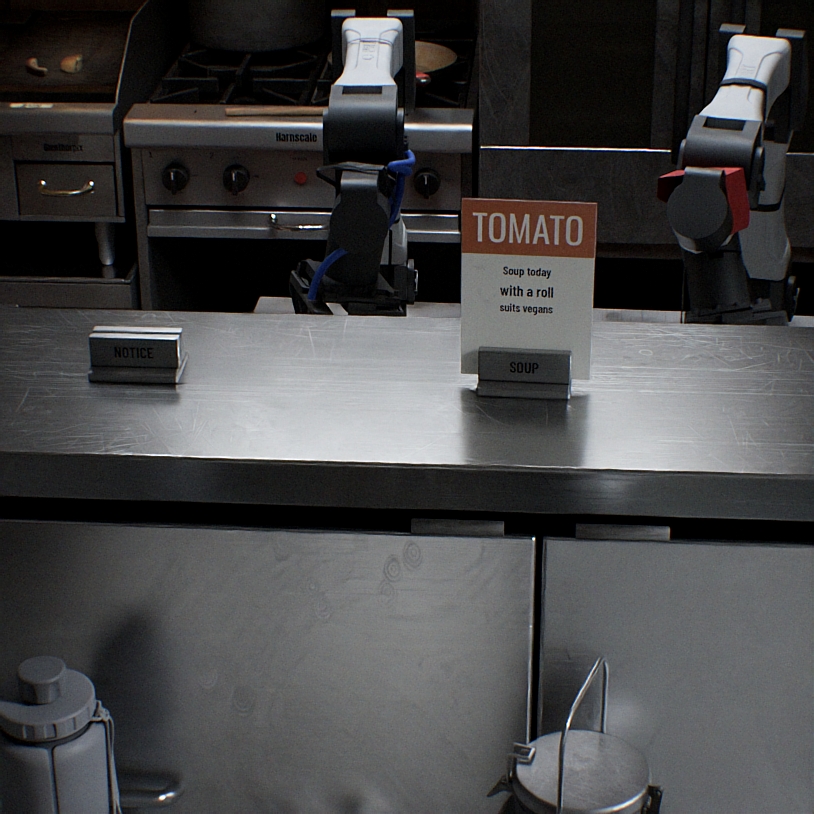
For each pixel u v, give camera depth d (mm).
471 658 1443
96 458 1451
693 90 3233
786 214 3314
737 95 1915
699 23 3183
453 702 1445
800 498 1419
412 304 2327
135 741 1463
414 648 1446
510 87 3255
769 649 1427
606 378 1567
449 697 1445
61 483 1462
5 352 1622
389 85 1910
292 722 1454
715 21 3179
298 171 3396
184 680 1459
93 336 1565
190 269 3915
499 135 3293
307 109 3342
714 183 1774
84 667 1465
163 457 1447
